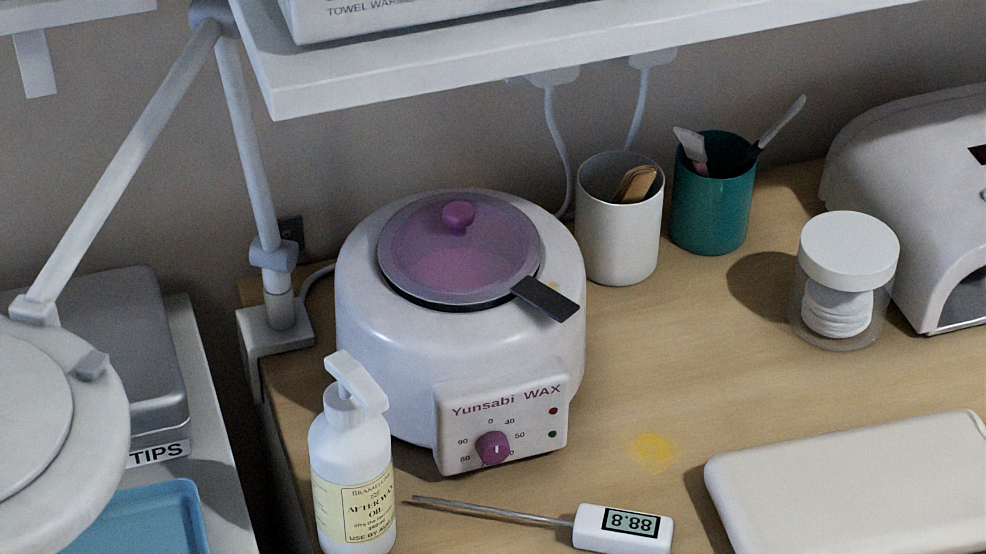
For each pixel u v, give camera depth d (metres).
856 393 1.293
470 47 0.927
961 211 1.307
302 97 0.906
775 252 1.416
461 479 1.228
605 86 1.405
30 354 0.893
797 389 1.297
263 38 0.933
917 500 1.170
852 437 1.214
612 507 1.208
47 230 1.323
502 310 1.181
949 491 1.176
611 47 0.950
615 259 1.361
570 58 0.946
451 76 0.928
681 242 1.415
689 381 1.303
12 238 1.318
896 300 1.354
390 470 1.125
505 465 1.238
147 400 1.202
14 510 0.823
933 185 1.333
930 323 1.322
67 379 0.888
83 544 1.179
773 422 1.271
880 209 1.359
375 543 1.154
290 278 1.306
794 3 0.971
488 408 1.174
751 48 1.428
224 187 1.350
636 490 1.220
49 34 1.208
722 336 1.340
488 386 1.172
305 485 1.224
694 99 1.447
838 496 1.173
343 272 1.219
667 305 1.367
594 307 1.365
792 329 1.346
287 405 1.283
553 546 1.182
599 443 1.255
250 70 1.283
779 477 1.185
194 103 1.287
